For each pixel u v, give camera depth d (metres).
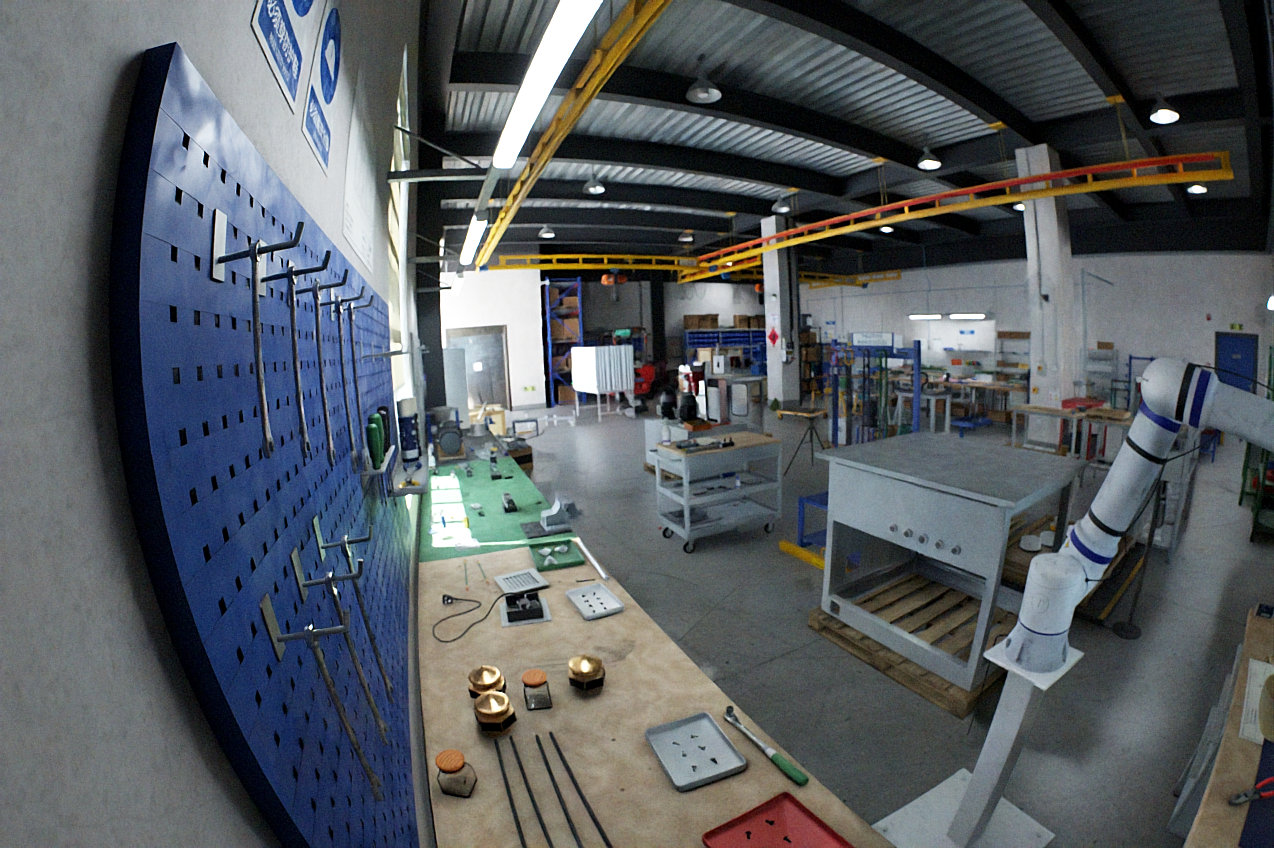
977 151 6.867
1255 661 0.664
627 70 5.364
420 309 5.386
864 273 17.334
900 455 2.575
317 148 0.597
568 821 0.748
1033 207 5.966
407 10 1.590
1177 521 2.616
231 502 0.280
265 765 0.216
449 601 1.627
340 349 0.622
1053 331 6.081
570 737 1.016
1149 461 0.879
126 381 0.164
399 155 2.835
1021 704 1.062
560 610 1.635
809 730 1.996
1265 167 3.889
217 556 0.241
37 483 0.094
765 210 11.967
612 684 1.230
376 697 0.610
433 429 5.439
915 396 3.332
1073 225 9.812
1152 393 0.773
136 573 0.164
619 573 3.832
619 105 6.555
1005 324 12.484
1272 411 0.512
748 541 4.365
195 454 0.230
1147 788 1.050
